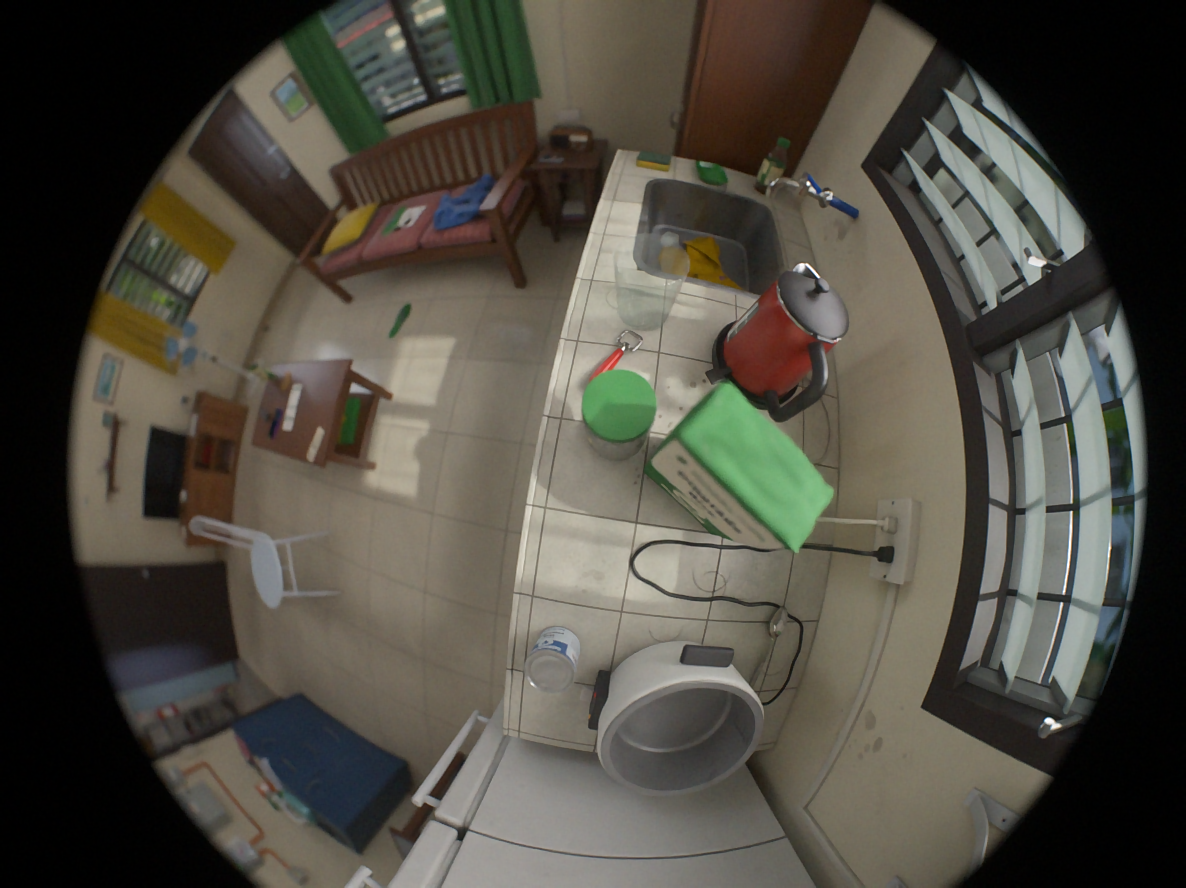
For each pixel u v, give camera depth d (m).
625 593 0.480
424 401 1.420
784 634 0.466
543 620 0.475
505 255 1.216
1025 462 0.138
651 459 0.403
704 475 0.283
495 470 1.375
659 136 0.948
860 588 0.382
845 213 0.373
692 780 0.309
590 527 0.494
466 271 1.521
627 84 0.649
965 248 0.165
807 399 0.342
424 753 1.170
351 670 1.234
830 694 0.358
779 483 0.246
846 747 0.259
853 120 0.221
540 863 0.186
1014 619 0.109
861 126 0.211
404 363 1.451
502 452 1.385
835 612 0.429
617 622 0.475
